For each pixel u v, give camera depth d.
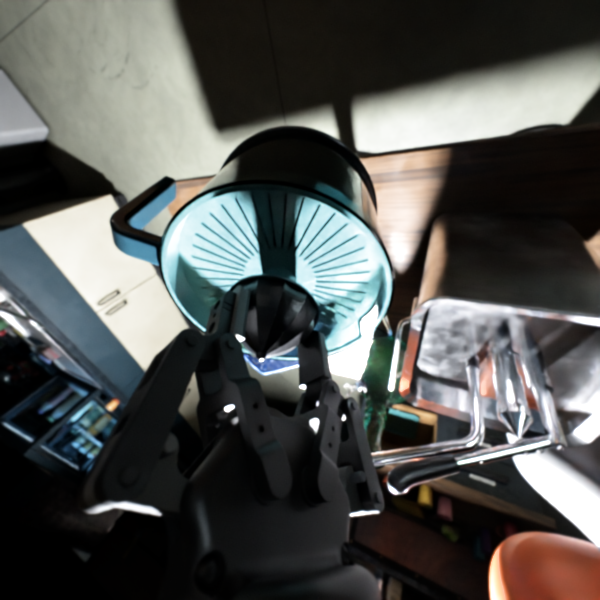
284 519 0.095
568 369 0.244
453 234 0.338
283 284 0.160
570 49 0.708
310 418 0.142
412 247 0.466
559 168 0.328
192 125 1.310
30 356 2.972
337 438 0.130
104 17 1.171
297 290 0.165
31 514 3.627
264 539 0.087
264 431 0.102
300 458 0.115
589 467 0.339
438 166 0.379
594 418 0.245
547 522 1.186
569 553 0.292
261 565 0.081
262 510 0.091
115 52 1.248
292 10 0.895
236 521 0.084
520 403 0.219
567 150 0.315
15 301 1.378
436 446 0.222
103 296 1.743
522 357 0.256
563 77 0.741
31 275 1.410
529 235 0.309
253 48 1.007
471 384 0.264
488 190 0.371
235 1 0.944
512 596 0.287
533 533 0.330
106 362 1.804
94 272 1.680
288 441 0.115
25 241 1.374
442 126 0.914
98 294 1.715
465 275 0.260
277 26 0.937
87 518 4.290
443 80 0.844
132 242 0.176
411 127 0.951
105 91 1.403
